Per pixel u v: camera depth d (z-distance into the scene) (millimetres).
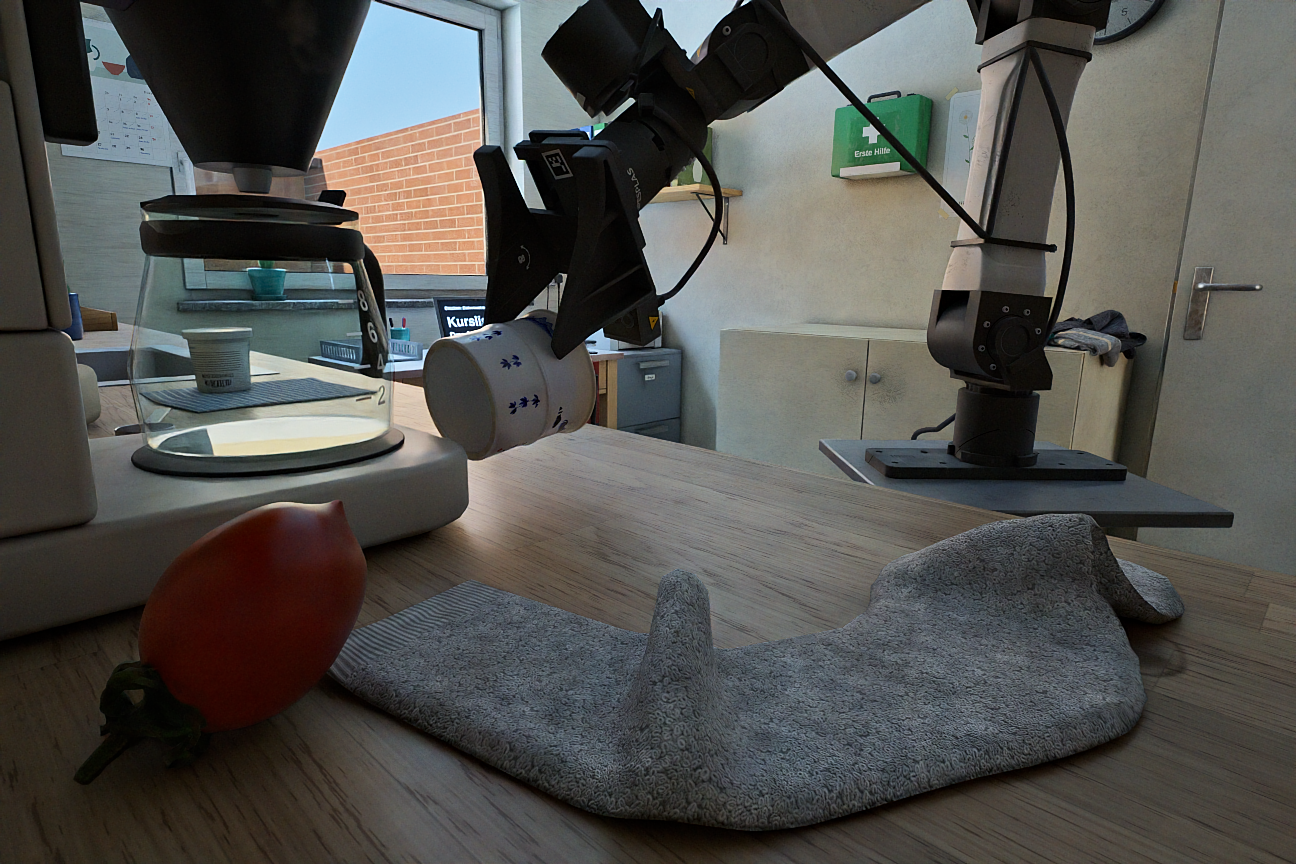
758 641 288
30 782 204
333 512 241
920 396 2218
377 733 227
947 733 217
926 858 181
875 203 2856
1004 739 214
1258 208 1967
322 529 228
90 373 675
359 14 375
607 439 650
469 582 320
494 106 3528
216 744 221
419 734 227
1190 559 382
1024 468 598
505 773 209
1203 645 290
